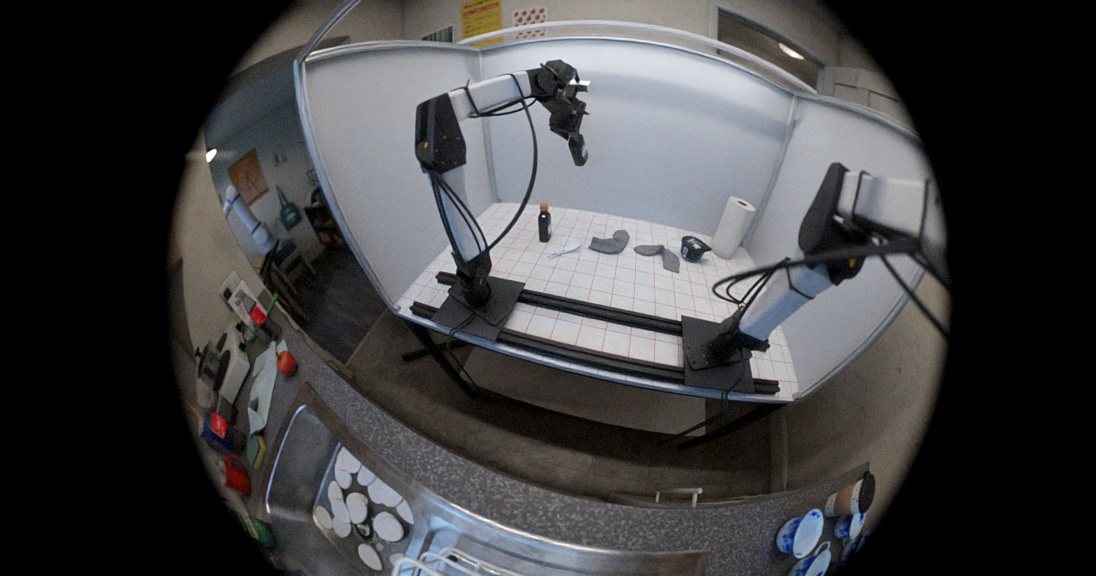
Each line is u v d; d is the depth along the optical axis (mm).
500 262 757
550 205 1042
